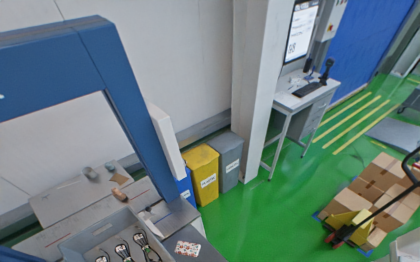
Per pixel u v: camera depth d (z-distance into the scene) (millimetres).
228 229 2032
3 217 1176
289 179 2413
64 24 459
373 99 3436
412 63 3646
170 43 1156
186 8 1090
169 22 1083
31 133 1021
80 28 447
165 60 1201
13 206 1201
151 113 690
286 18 1131
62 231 1007
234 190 2307
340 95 3141
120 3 911
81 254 834
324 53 1997
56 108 1018
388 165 1761
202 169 1657
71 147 1189
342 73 2675
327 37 1748
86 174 1157
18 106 460
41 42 417
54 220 1041
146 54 1115
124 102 603
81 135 1180
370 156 2659
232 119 1785
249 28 1252
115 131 1295
